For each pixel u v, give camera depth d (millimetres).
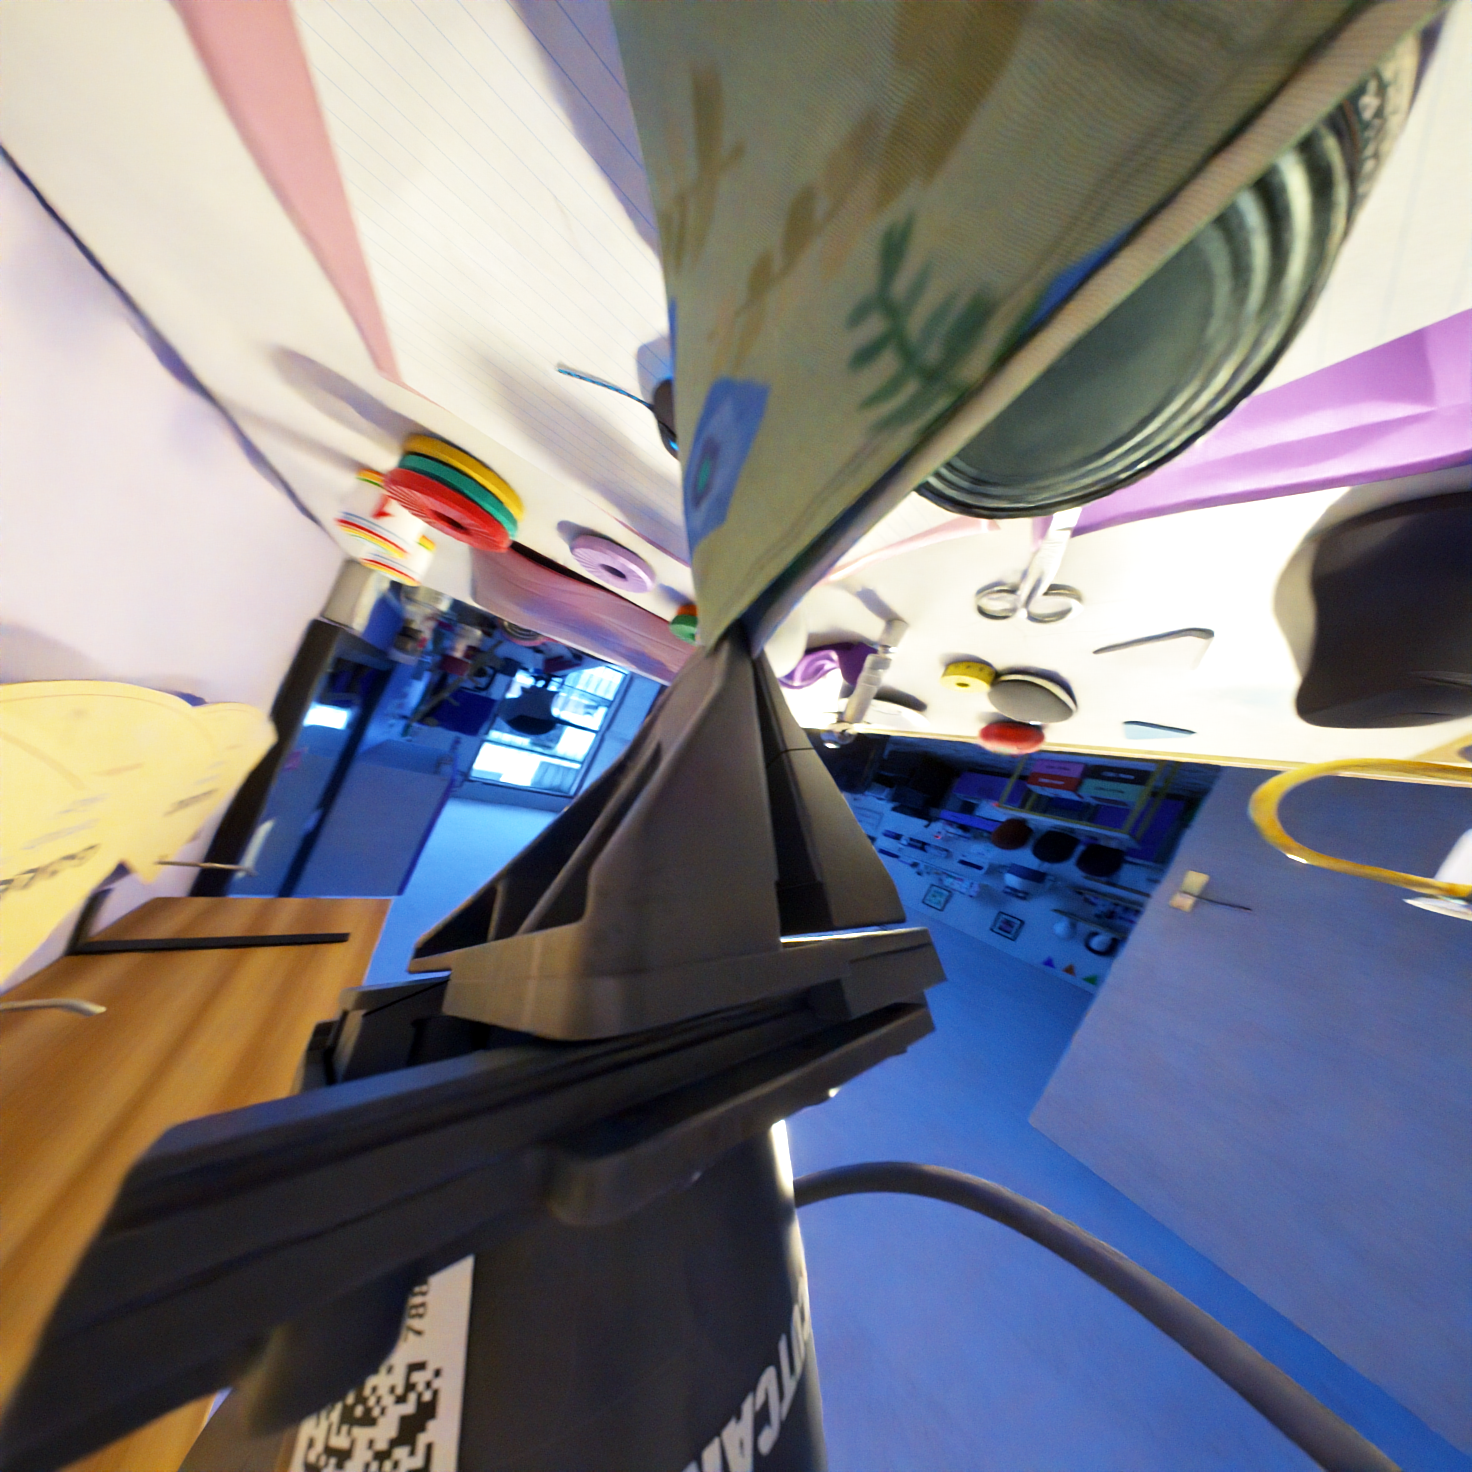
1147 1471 704
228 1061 319
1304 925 949
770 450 65
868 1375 724
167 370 232
